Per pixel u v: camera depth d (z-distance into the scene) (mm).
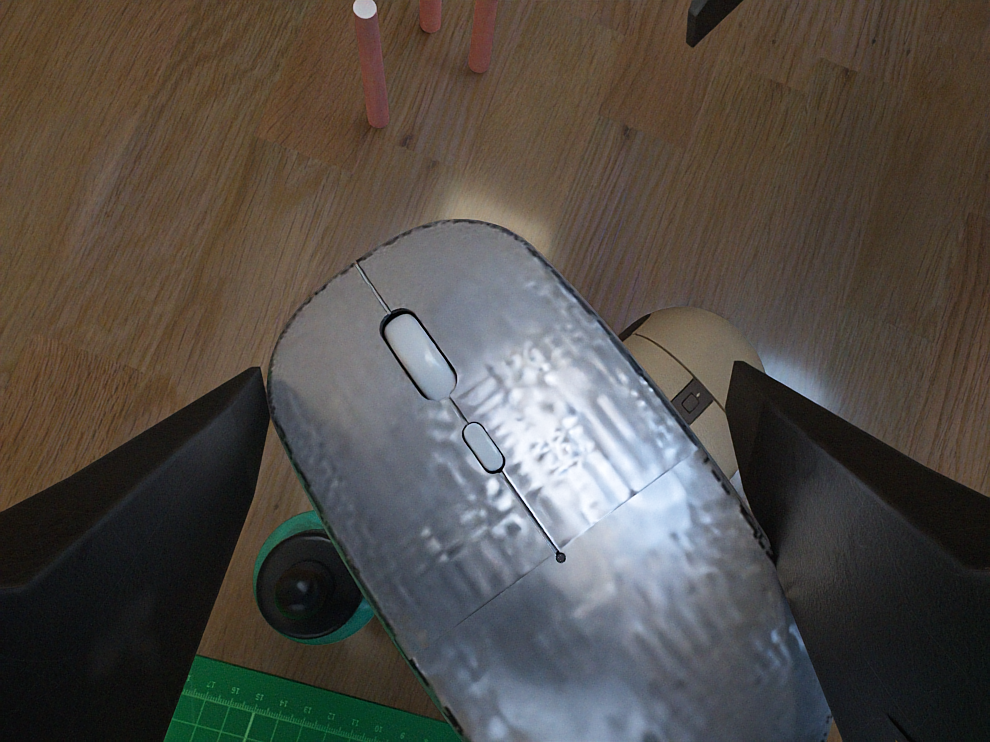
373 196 341
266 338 326
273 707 302
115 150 330
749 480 119
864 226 368
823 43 380
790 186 366
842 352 356
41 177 325
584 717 107
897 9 388
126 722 90
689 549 109
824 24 382
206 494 105
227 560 113
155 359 319
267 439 319
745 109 370
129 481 90
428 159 347
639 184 357
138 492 89
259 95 342
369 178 342
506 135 353
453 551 109
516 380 114
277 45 346
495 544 108
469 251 125
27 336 315
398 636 111
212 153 335
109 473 92
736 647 109
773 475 111
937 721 80
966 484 354
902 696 86
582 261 348
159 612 96
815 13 382
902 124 379
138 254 325
